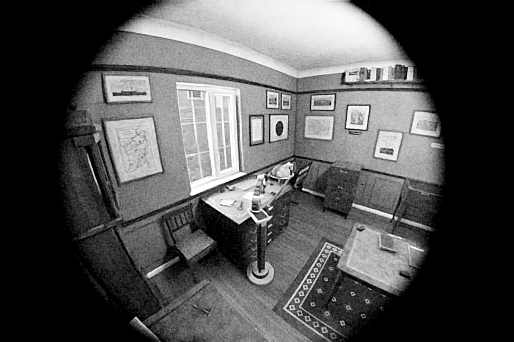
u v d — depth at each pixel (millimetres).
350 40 1584
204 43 1617
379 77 2107
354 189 2537
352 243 1365
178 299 681
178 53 1460
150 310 961
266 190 2272
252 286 1709
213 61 1787
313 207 3300
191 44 1527
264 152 3015
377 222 2629
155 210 1687
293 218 2975
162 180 1692
